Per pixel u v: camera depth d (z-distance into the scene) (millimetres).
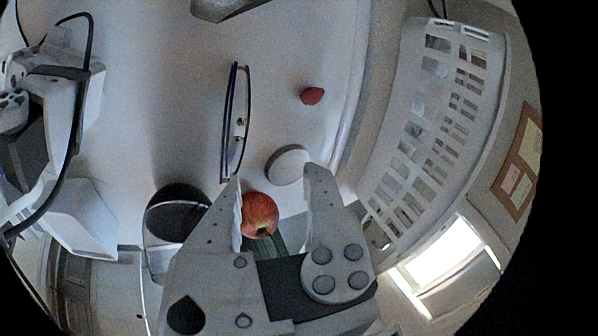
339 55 205
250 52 168
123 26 110
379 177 366
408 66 257
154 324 1005
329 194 78
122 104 143
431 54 197
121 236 220
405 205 281
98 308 557
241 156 182
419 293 395
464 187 139
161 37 130
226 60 163
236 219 77
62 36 71
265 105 202
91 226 123
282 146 241
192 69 156
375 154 379
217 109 184
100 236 131
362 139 351
